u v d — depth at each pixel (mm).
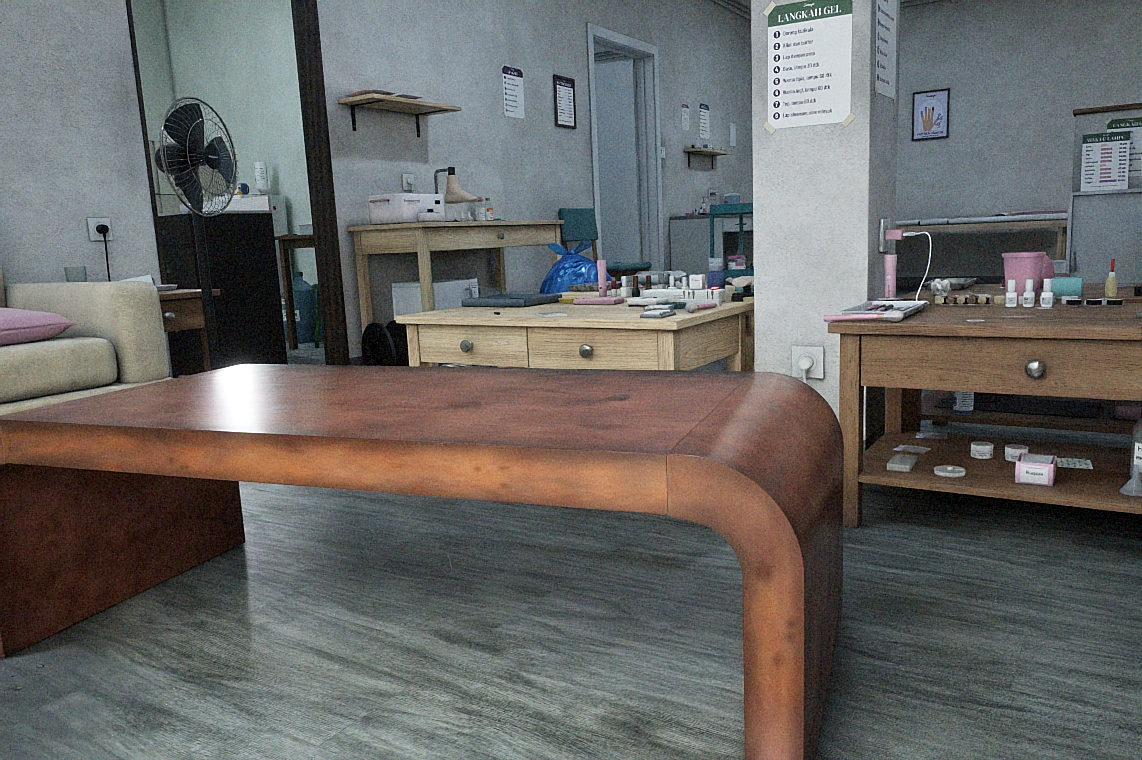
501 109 5201
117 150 3251
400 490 1071
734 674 1267
